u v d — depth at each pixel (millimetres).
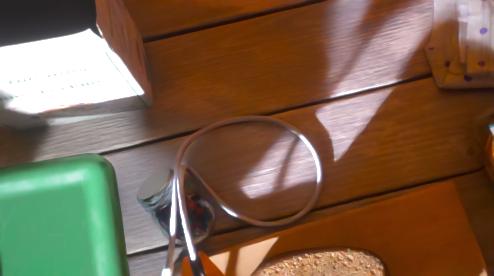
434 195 589
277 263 532
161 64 628
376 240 583
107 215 532
